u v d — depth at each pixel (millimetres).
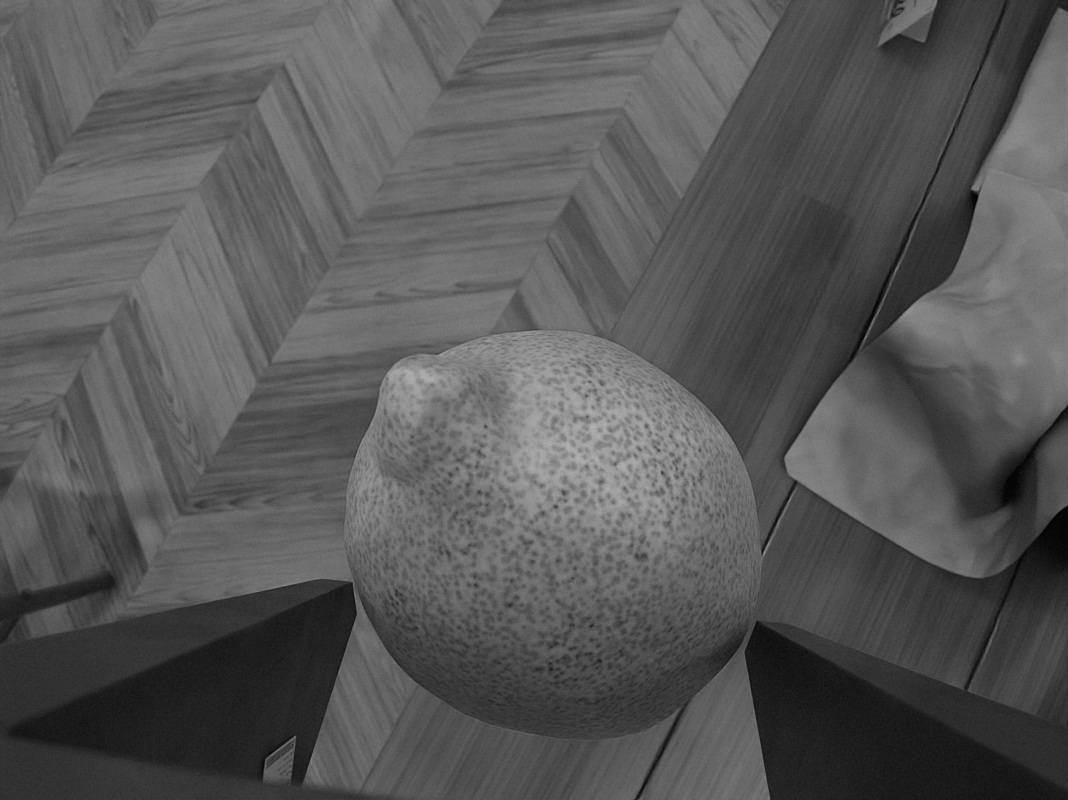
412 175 1239
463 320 1181
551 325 1172
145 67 1317
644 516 106
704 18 1276
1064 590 359
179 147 1276
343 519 1125
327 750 1056
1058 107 399
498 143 1243
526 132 1245
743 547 124
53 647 68
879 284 397
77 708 54
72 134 1296
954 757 69
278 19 1322
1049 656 353
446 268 1201
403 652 117
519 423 107
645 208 1206
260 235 1231
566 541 103
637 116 1242
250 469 1149
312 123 1271
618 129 1238
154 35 1331
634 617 107
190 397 1178
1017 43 424
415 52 1290
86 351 1204
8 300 1233
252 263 1221
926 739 75
